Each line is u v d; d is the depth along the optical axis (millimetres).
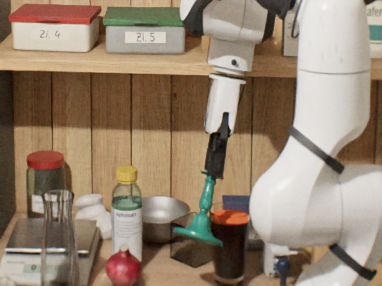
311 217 1662
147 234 2501
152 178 2662
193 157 2641
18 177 2697
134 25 2400
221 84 2185
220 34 2110
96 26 2505
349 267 1694
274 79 2584
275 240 1683
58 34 2431
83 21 2412
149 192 2669
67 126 2659
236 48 2184
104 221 2554
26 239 2414
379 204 1675
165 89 2616
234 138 2622
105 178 2674
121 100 2632
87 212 2574
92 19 2436
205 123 2236
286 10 1697
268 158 2622
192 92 2611
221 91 2183
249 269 2402
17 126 2672
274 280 2350
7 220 2627
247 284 2332
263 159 2624
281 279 2279
